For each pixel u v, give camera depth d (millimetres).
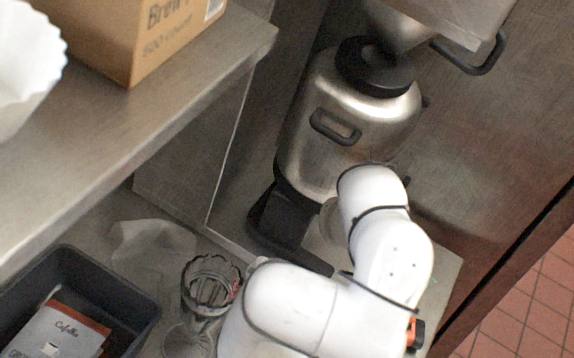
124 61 632
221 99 1073
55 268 1103
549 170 1295
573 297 2776
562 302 2740
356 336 653
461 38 856
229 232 1284
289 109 1507
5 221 514
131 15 595
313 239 1332
